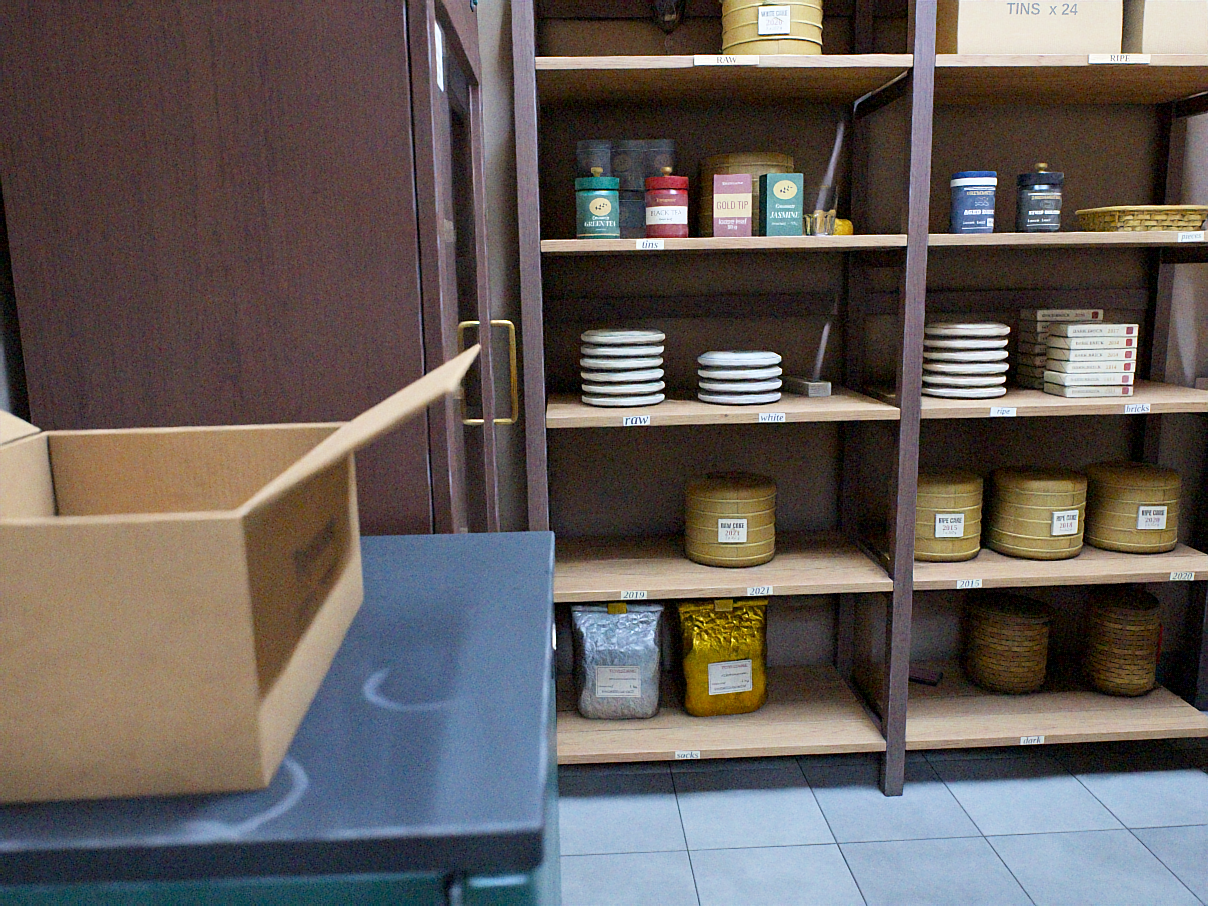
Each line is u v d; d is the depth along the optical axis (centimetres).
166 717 48.3
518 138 175.5
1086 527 216.9
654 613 213.1
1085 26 184.0
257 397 105.2
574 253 196.1
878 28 214.9
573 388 227.1
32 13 96.9
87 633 47.2
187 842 45.3
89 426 105.0
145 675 47.8
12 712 47.7
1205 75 187.4
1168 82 194.3
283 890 46.3
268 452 75.2
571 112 215.4
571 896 173.4
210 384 104.7
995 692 224.1
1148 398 196.7
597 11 209.6
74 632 47.2
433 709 58.6
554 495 231.8
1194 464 237.6
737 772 215.6
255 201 101.3
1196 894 169.8
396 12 98.5
